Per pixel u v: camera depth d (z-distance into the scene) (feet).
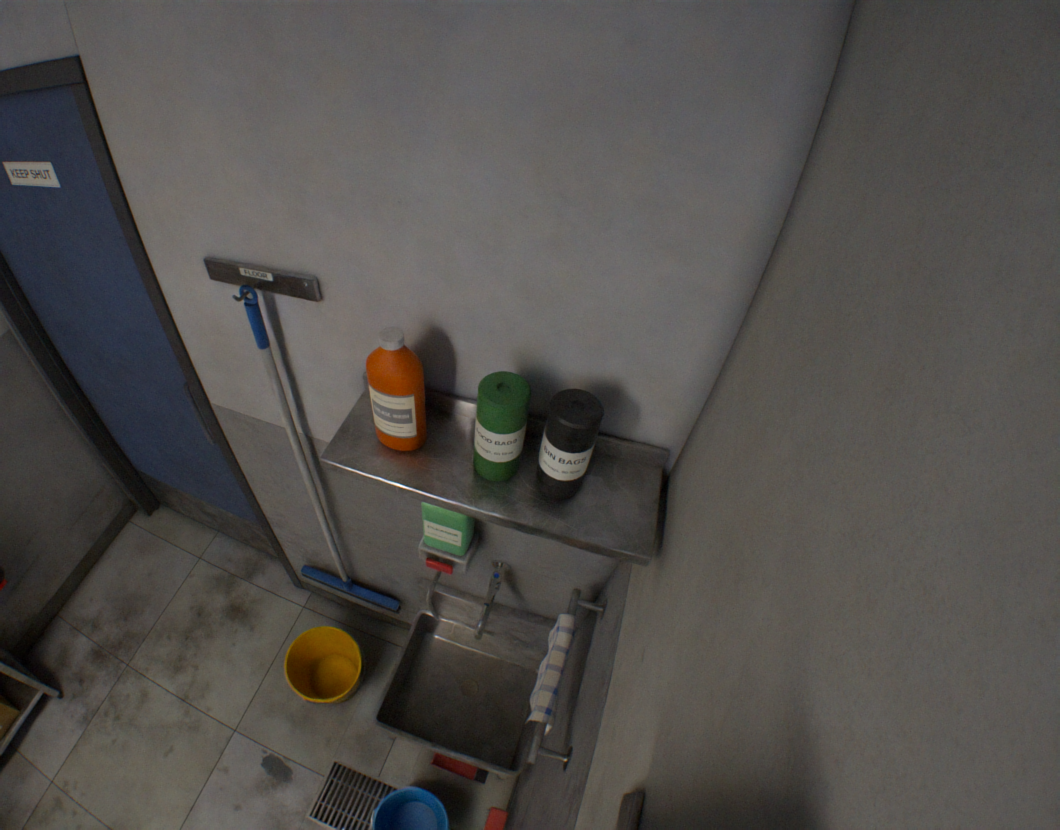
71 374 6.095
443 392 3.164
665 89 1.641
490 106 1.929
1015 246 0.551
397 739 5.764
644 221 2.017
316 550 5.918
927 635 0.581
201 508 7.424
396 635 6.785
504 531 4.047
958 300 0.694
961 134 0.698
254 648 6.596
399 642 6.711
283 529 5.858
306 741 5.716
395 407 2.730
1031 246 0.514
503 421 2.471
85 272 4.308
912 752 0.507
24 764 5.057
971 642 0.486
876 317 0.993
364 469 2.913
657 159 1.826
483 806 5.152
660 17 1.481
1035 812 0.272
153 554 7.601
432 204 2.336
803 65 1.387
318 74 2.071
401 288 2.750
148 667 6.283
